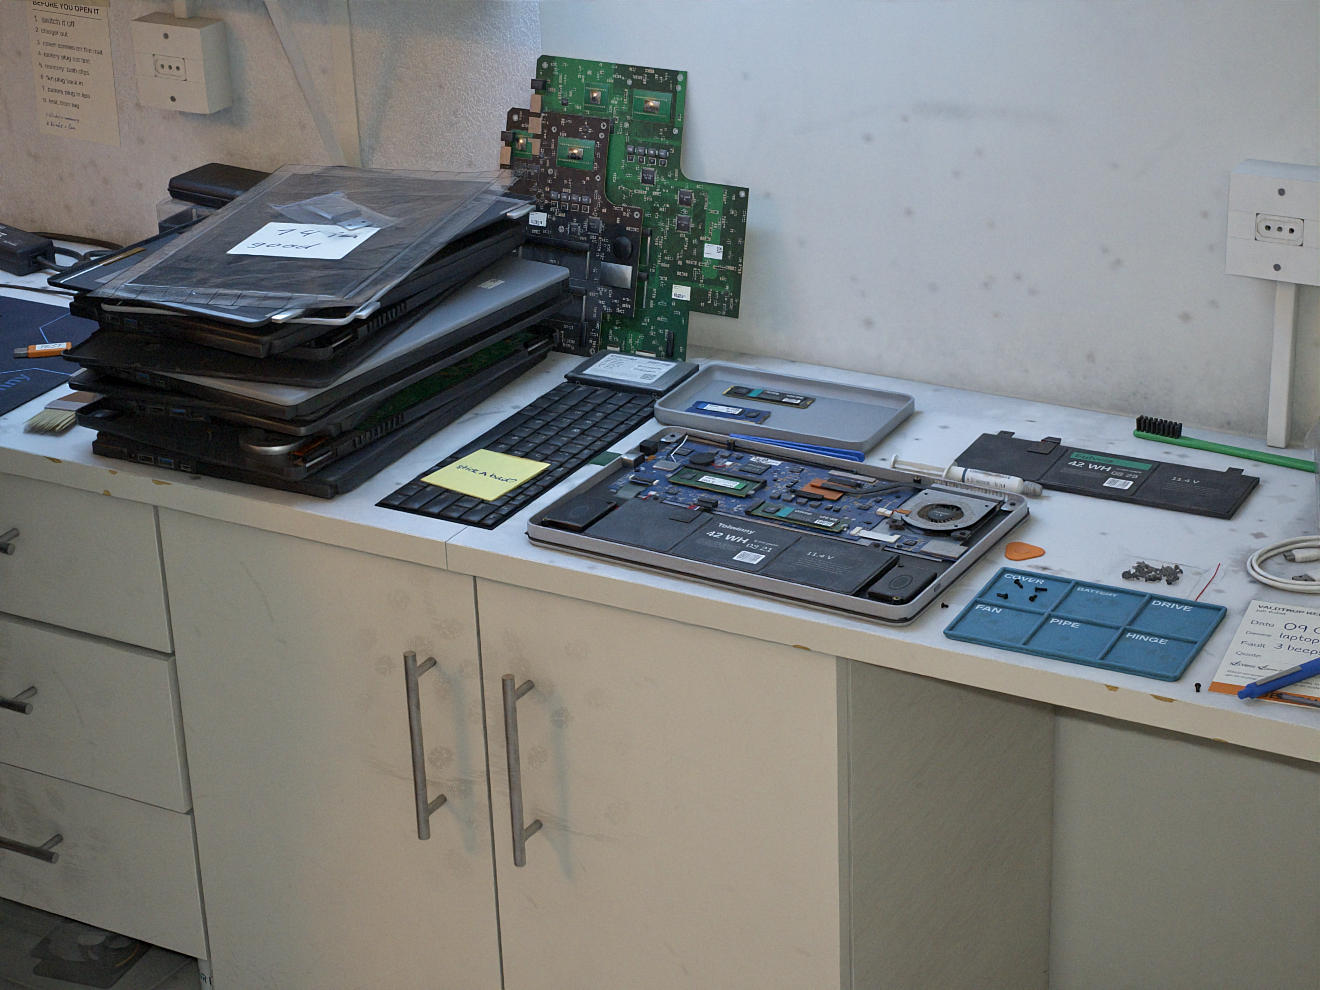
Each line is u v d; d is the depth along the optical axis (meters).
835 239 2.423
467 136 2.577
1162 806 2.474
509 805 2.261
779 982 2.187
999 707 2.357
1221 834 2.454
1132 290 2.300
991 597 2.033
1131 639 1.964
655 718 2.149
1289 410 2.259
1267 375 2.268
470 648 2.218
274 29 2.643
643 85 2.457
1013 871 2.461
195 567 2.339
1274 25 2.156
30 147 2.858
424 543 2.173
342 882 2.393
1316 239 2.161
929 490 2.181
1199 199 2.240
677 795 2.167
